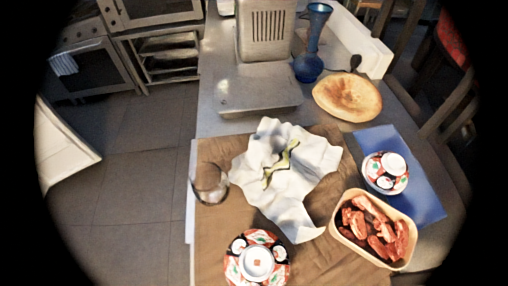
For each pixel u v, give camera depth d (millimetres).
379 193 455
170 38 1877
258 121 595
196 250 385
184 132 1699
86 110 1884
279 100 578
